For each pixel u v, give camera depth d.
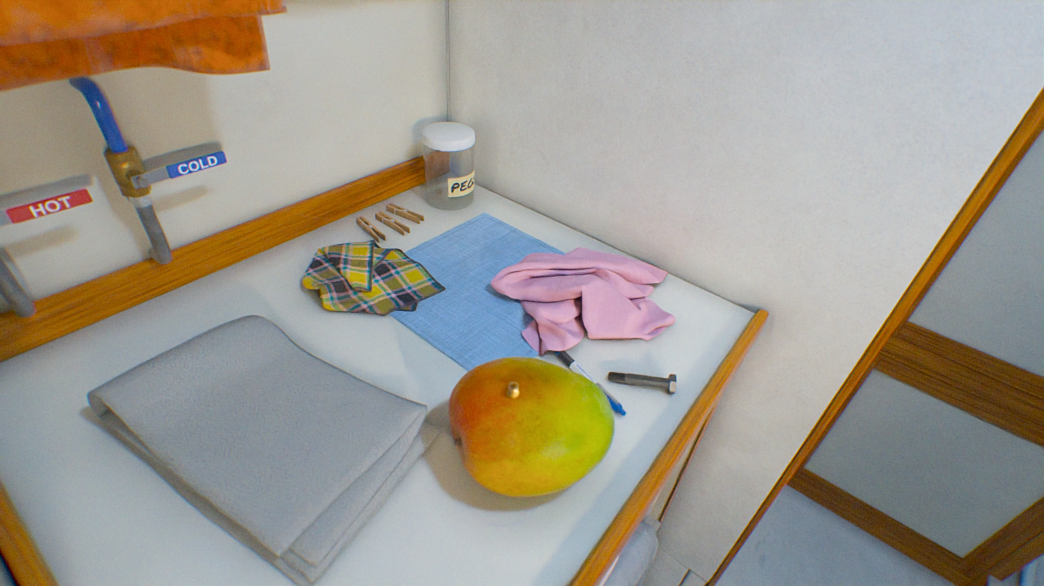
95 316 0.608
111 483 0.461
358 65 0.755
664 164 0.723
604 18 0.680
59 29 0.344
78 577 0.400
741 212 0.686
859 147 0.569
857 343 0.670
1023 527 1.183
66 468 0.468
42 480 0.458
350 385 0.551
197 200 0.656
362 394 0.541
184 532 0.433
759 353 0.767
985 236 0.986
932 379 1.158
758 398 0.805
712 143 0.668
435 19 0.829
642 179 0.756
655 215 0.770
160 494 0.457
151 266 0.634
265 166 0.709
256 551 0.423
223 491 0.441
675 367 0.637
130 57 0.437
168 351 0.528
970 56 0.481
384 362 0.603
